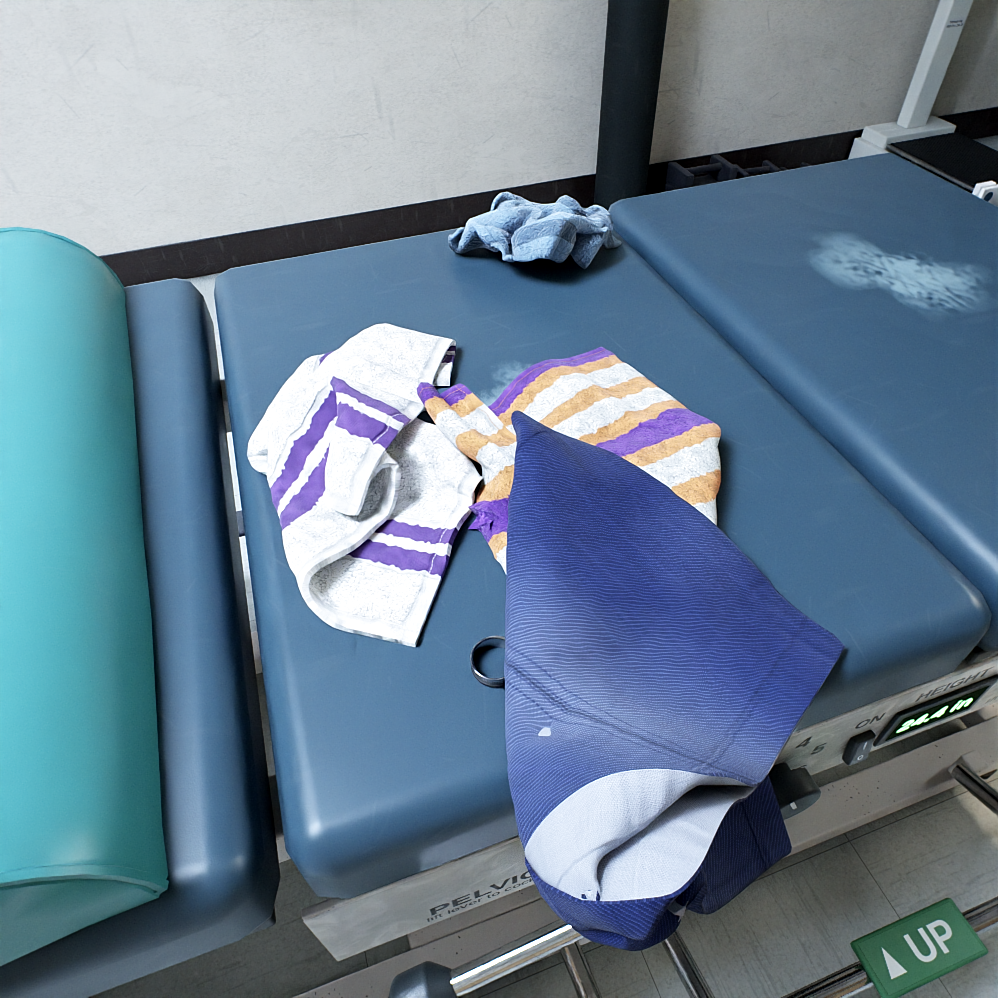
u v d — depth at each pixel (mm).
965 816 924
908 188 794
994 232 718
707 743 336
